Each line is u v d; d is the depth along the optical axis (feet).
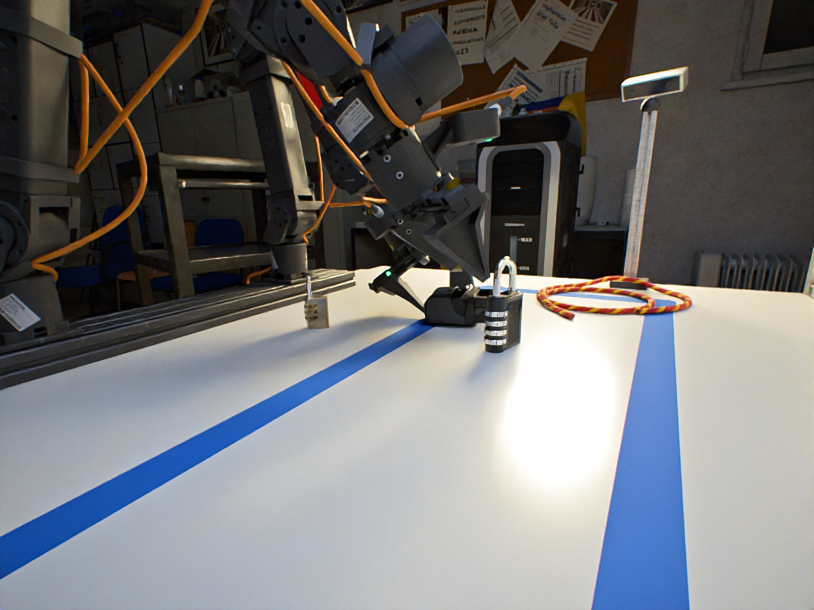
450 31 8.034
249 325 1.944
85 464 0.924
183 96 11.095
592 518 0.736
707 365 1.382
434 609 0.579
